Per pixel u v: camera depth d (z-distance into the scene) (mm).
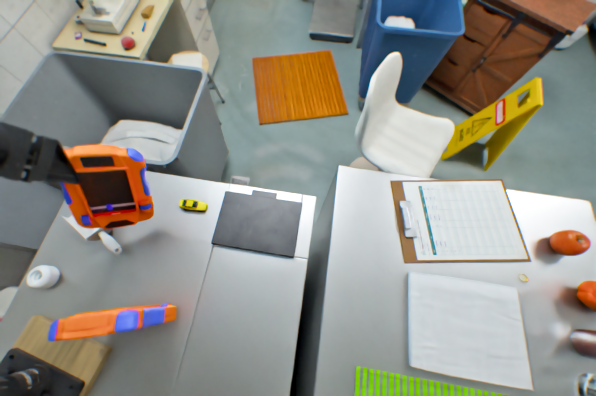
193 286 564
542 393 488
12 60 1138
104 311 400
